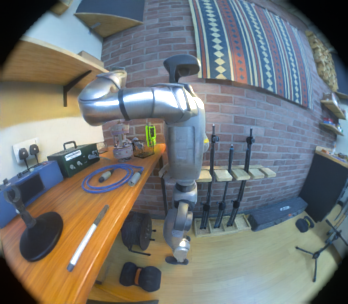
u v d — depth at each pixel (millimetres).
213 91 621
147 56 541
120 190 234
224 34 381
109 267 511
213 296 315
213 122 707
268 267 370
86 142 609
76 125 498
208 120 703
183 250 467
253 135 704
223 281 412
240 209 1001
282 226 675
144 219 737
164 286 430
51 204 143
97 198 198
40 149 243
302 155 682
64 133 410
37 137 220
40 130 245
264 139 699
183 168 343
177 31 434
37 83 145
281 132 648
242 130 700
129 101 152
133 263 566
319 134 525
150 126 642
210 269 536
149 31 436
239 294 268
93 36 322
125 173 322
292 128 608
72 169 290
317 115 451
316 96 364
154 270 523
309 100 401
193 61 243
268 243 582
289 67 356
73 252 72
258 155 756
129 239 633
